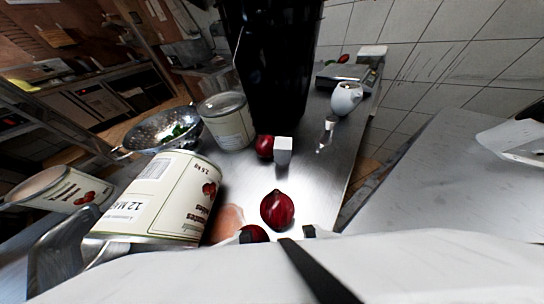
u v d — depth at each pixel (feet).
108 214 0.562
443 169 1.249
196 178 0.764
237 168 1.267
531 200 0.996
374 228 1.002
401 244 0.180
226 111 1.083
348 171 1.091
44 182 1.042
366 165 4.322
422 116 2.935
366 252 0.171
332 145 1.314
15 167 3.314
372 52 2.264
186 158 0.787
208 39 4.951
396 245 0.179
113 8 7.366
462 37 2.026
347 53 2.933
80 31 7.463
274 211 0.729
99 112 8.026
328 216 0.879
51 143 4.034
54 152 4.136
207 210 0.802
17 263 0.928
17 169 3.315
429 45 2.247
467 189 1.104
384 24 2.367
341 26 2.696
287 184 1.081
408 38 2.322
